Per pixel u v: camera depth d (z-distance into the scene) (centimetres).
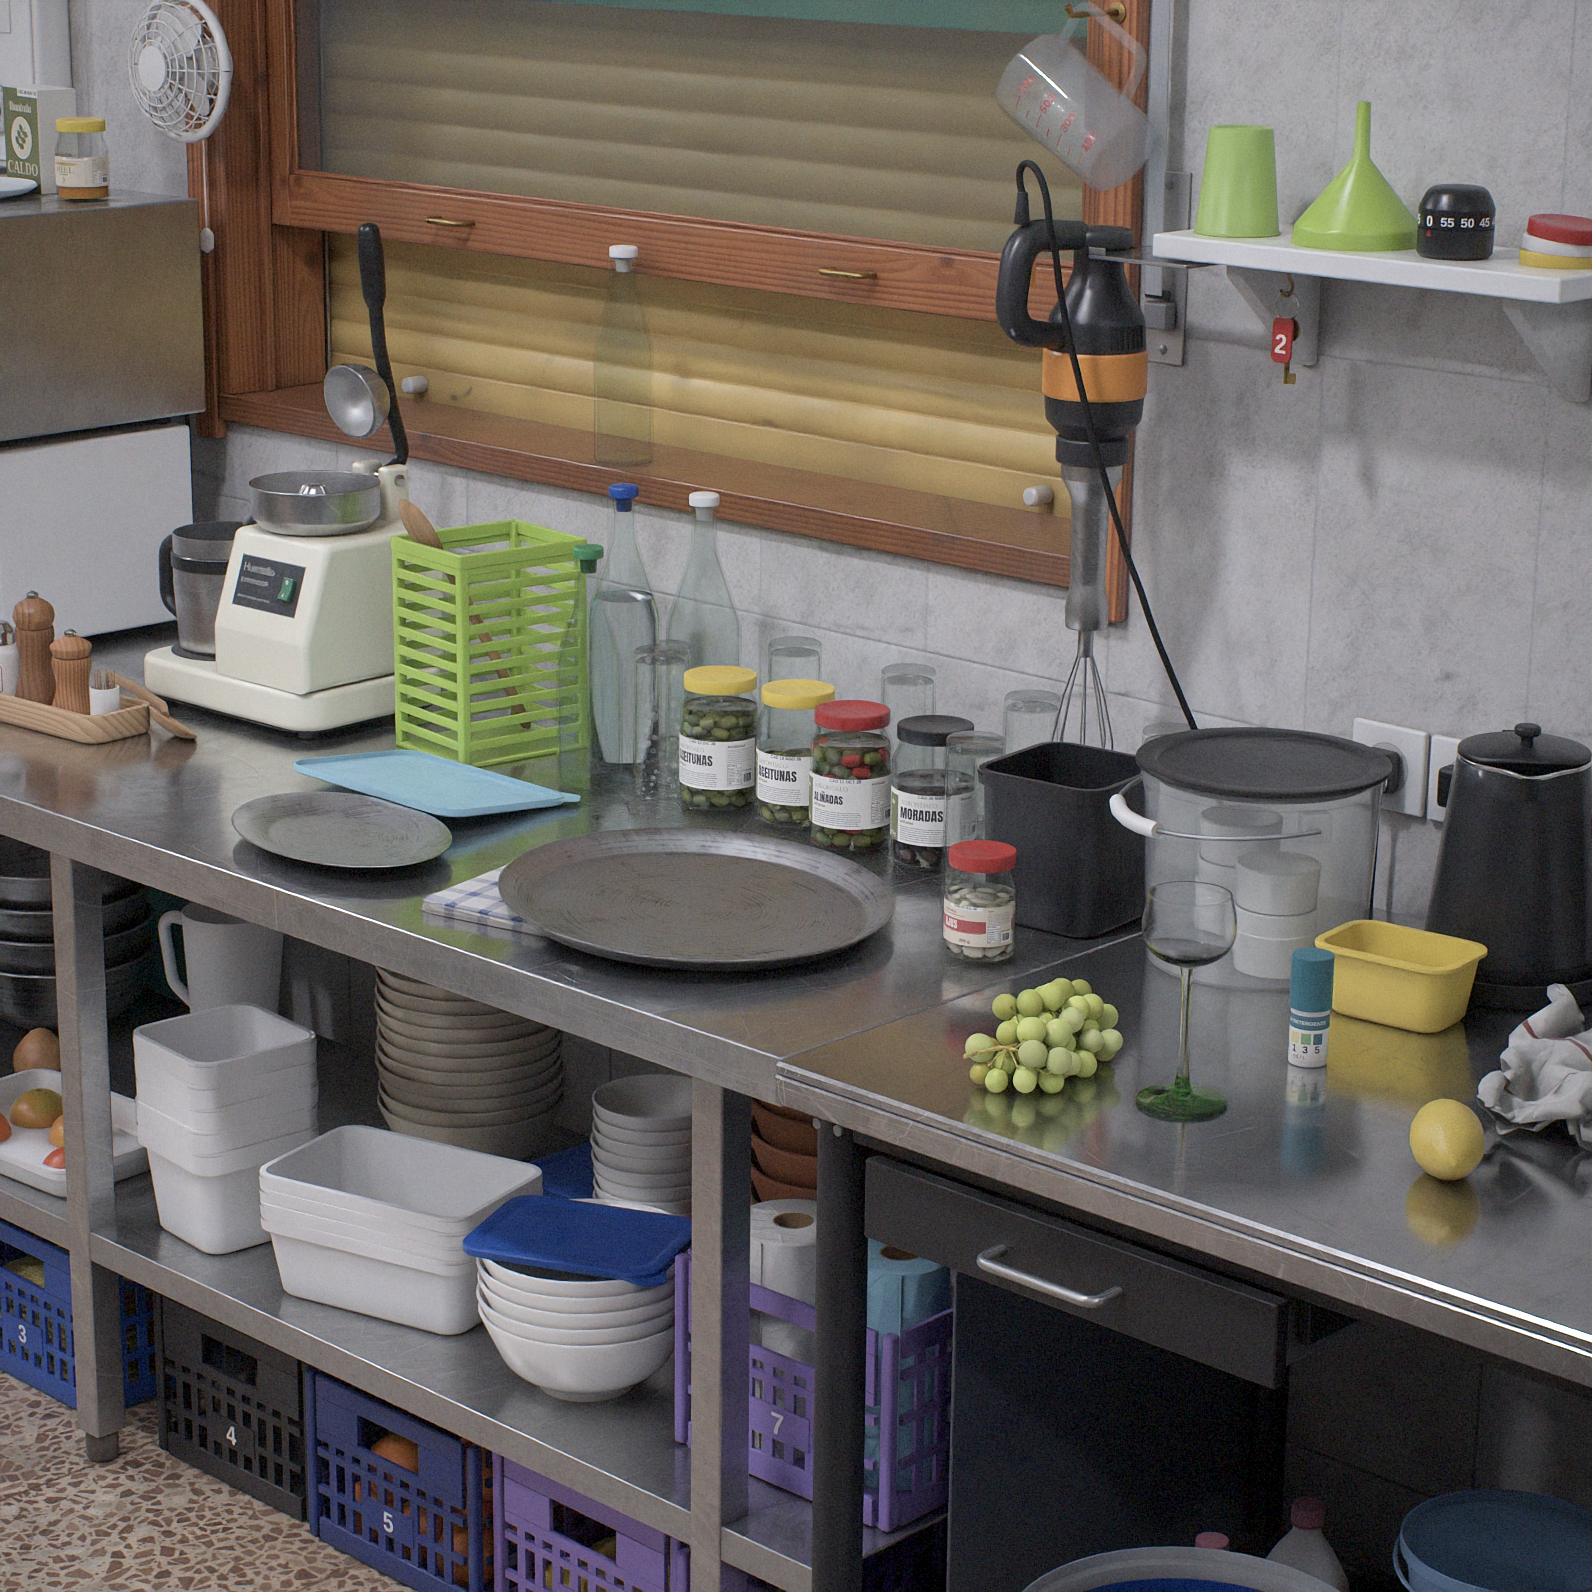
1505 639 327.9
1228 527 347.7
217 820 366.9
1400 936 310.9
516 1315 346.2
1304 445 339.5
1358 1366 356.6
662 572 405.4
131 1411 414.8
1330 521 339.1
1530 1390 342.3
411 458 432.7
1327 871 347.4
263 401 449.0
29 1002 448.6
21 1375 421.7
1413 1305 253.2
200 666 408.1
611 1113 372.9
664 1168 373.6
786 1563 321.7
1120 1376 335.0
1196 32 339.0
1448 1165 267.1
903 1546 368.7
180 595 411.3
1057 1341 326.2
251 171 448.7
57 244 424.9
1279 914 314.1
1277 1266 261.3
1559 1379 249.6
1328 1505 362.8
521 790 377.1
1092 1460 334.3
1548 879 308.5
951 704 378.0
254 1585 374.5
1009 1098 287.1
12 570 431.0
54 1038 436.0
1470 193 308.1
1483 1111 285.5
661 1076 384.3
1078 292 334.8
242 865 351.3
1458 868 311.5
